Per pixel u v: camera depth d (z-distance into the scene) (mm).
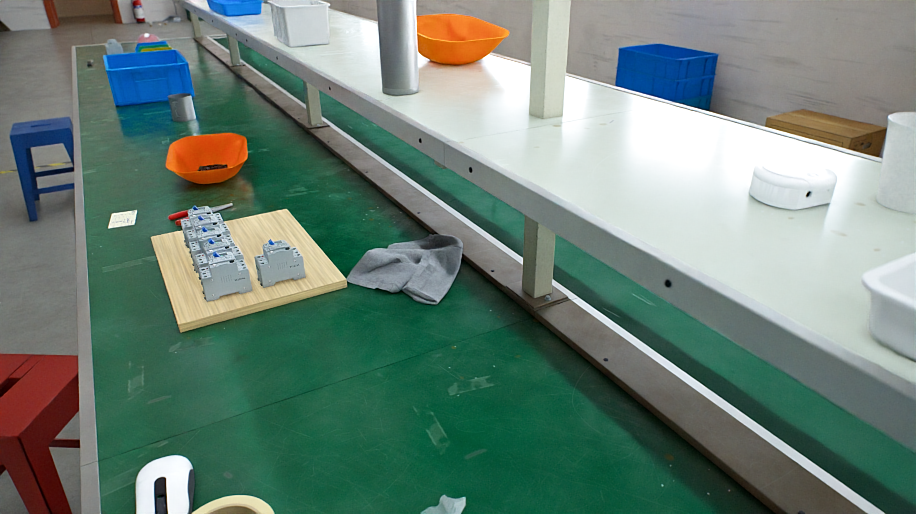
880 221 621
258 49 1742
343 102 1206
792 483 745
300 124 2199
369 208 1538
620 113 1000
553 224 681
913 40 3465
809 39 3969
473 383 936
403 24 1073
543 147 846
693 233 601
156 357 1002
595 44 5684
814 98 4028
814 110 4046
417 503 740
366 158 1843
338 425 859
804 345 443
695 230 607
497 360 985
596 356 972
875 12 3600
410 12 1072
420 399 905
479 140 878
